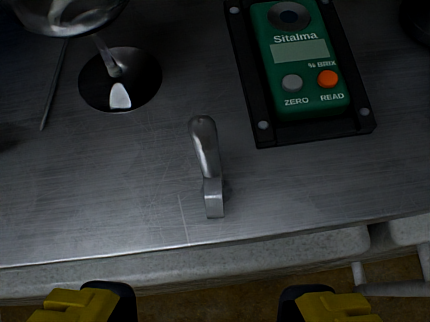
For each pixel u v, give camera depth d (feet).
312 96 1.158
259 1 1.317
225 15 1.362
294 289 0.383
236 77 1.313
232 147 1.248
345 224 1.181
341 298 0.367
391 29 1.348
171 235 1.181
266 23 1.230
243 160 1.236
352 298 0.366
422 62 1.310
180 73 1.323
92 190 1.226
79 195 1.223
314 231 1.225
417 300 3.848
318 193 1.200
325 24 1.287
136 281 1.326
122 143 1.264
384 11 1.370
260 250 1.335
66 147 1.267
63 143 1.271
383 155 1.225
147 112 1.289
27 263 1.170
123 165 1.244
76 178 1.238
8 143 1.278
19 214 1.212
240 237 1.174
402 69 1.304
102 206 1.211
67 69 1.345
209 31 1.365
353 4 1.381
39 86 1.331
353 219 1.175
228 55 1.336
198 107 1.288
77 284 1.325
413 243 1.348
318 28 1.220
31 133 1.285
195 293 3.960
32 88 1.330
